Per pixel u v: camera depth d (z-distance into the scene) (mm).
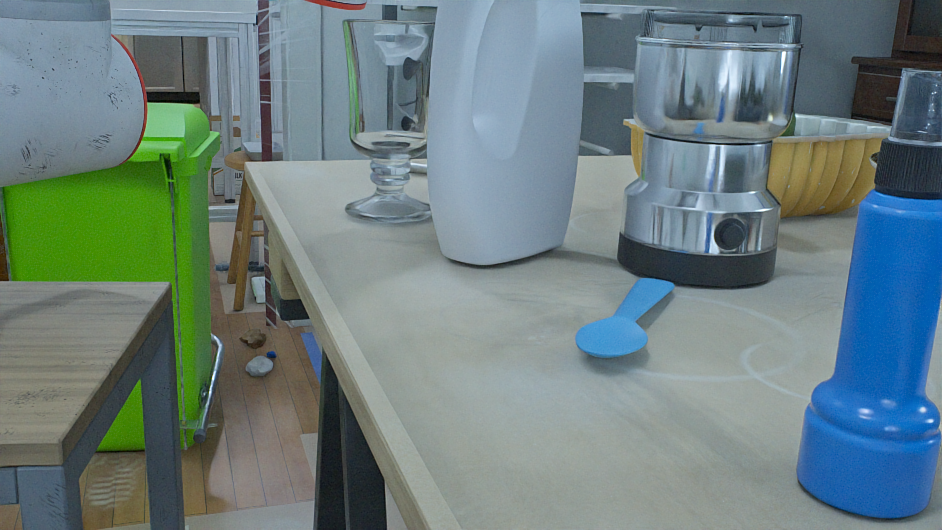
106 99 697
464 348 463
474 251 592
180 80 8324
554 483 335
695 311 534
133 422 1969
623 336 465
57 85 659
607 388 421
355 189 844
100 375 589
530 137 592
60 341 643
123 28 3063
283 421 2177
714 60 538
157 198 1839
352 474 721
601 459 354
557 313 522
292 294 693
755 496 331
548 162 613
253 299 3039
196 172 1850
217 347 2234
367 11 2637
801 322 522
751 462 356
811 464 328
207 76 5957
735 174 565
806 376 443
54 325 674
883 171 303
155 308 727
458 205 574
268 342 2672
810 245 698
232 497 1839
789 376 443
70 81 665
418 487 329
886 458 309
